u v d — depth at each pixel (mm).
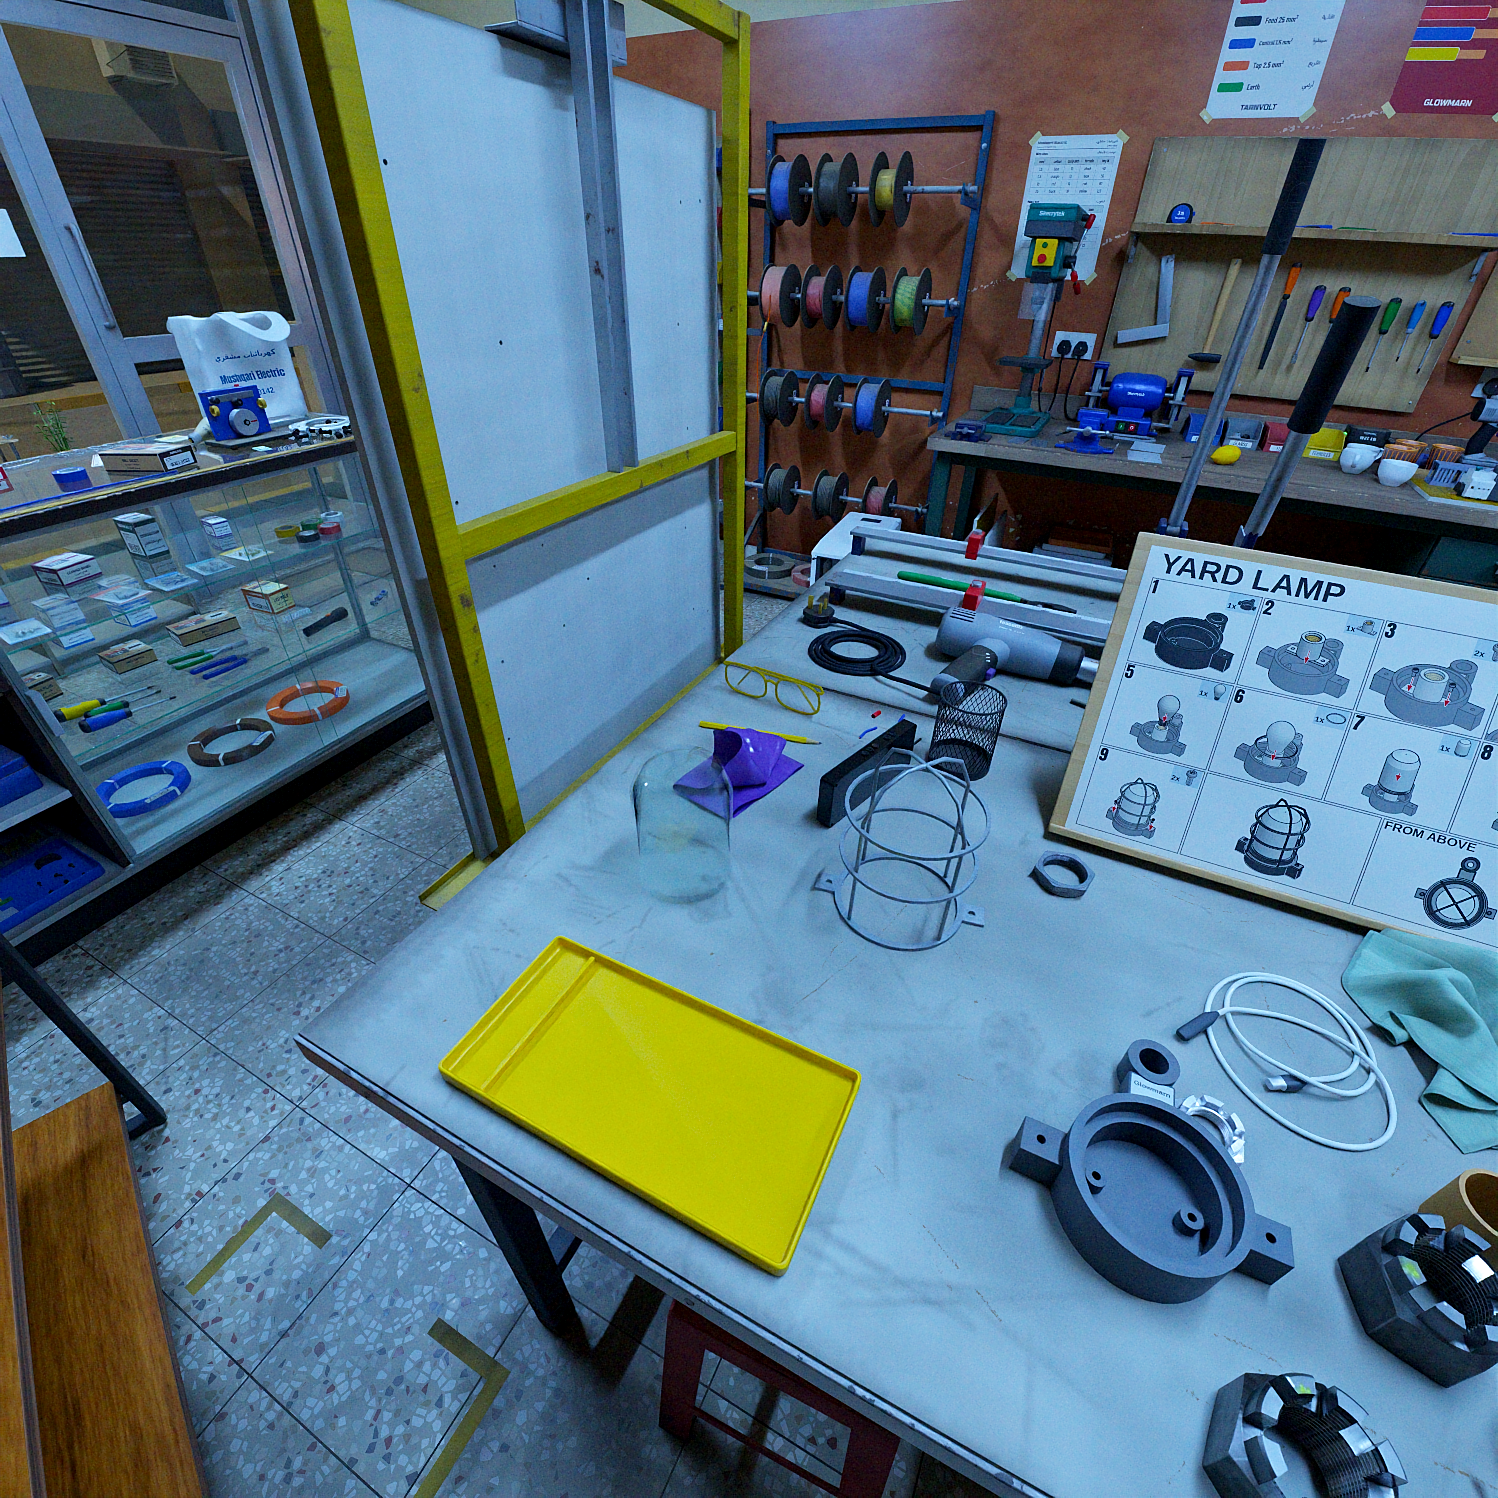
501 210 711
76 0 2241
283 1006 1464
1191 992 580
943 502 2508
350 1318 1027
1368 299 591
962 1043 539
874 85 2463
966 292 2650
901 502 3212
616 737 1200
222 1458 891
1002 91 2318
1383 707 623
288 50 505
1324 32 1926
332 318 593
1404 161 1970
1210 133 2148
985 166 2419
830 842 724
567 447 899
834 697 965
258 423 1776
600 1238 427
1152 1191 447
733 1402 962
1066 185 2374
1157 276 2371
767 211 2799
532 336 796
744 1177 451
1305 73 1987
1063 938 626
